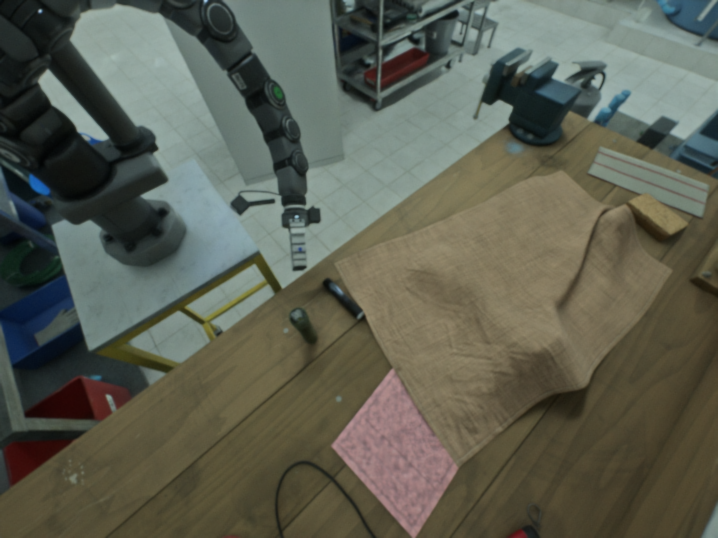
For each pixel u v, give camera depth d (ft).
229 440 1.623
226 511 1.470
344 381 1.754
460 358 1.751
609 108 3.495
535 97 2.509
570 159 2.605
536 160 2.614
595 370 1.737
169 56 9.724
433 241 2.206
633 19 8.885
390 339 1.861
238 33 1.373
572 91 2.454
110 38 10.509
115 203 1.748
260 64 1.478
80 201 1.642
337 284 2.074
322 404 1.696
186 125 7.857
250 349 1.867
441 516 1.433
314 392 1.729
